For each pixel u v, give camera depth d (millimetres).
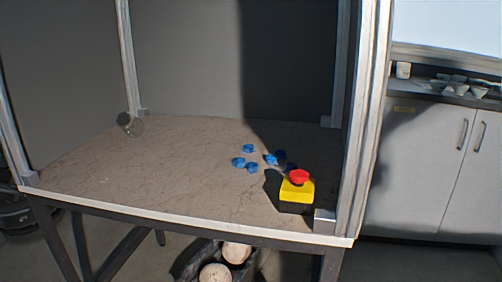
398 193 1349
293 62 1026
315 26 941
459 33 1465
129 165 824
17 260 1484
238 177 740
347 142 460
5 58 638
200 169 786
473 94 1082
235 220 582
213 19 1019
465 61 1412
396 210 1395
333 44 955
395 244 1572
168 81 1192
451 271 1336
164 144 960
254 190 682
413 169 1270
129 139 1021
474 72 1424
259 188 690
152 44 1127
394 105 1159
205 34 1056
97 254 1568
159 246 1639
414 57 1517
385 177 1328
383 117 1198
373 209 1427
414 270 1379
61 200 717
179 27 1065
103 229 1778
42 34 741
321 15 917
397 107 1159
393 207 1392
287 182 602
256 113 1162
